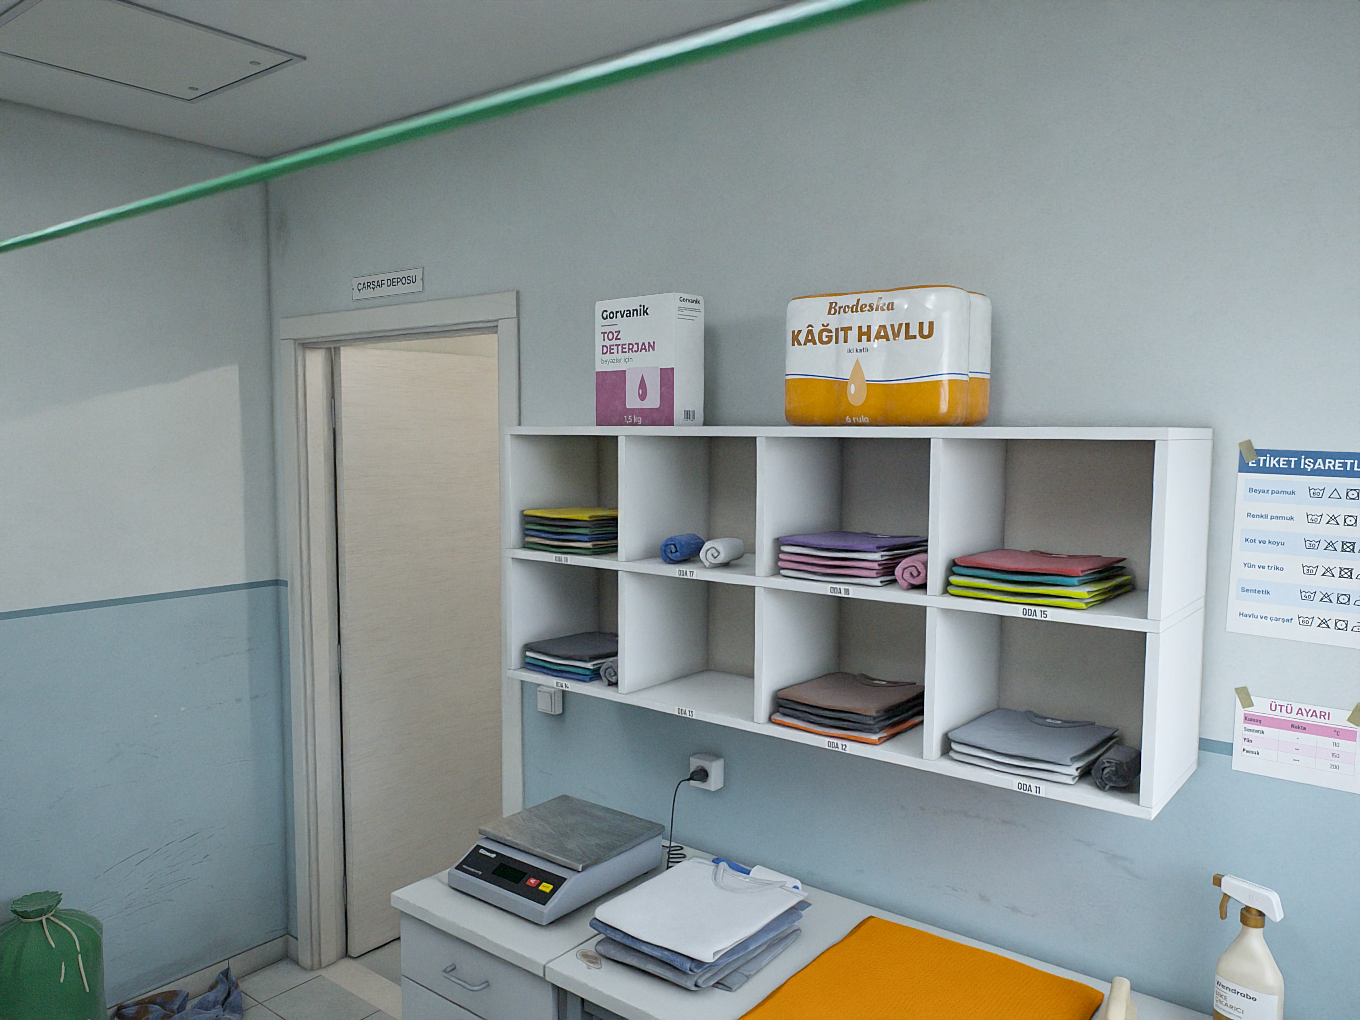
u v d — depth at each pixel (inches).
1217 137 63.92
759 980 70.91
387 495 138.56
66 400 114.05
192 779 127.78
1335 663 61.82
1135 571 68.17
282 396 130.95
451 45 91.79
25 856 113.35
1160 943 69.11
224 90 103.55
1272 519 63.35
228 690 130.84
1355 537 60.73
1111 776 60.10
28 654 112.46
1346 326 60.38
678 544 79.09
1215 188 64.17
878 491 79.54
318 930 135.98
